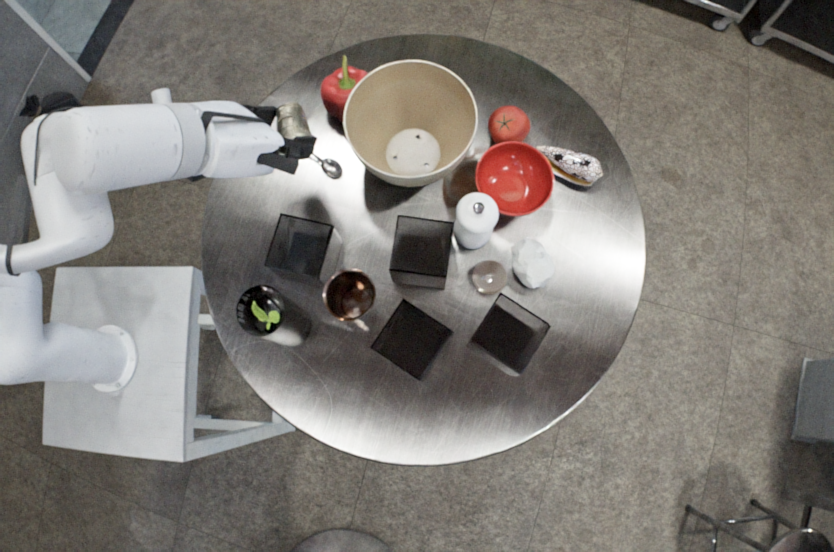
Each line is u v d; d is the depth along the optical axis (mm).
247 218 751
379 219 754
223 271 734
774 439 1657
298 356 711
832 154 1910
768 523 1591
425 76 705
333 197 760
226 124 489
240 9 1992
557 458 1642
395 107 749
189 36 1962
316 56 1939
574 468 1635
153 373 848
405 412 698
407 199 761
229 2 2001
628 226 759
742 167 1878
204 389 1665
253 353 710
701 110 1927
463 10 1998
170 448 821
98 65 1935
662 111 1919
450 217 757
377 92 712
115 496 1573
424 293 733
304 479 1612
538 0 2019
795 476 1627
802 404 1659
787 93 1967
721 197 1847
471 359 715
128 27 1978
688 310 1752
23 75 1537
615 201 767
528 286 720
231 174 501
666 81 1950
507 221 757
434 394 704
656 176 1857
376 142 754
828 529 1580
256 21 1977
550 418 699
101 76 1923
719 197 1847
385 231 750
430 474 1625
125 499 1573
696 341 1729
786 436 1659
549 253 748
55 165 362
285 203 757
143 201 1802
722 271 1785
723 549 1573
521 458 1640
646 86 1941
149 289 879
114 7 2006
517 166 760
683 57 1981
